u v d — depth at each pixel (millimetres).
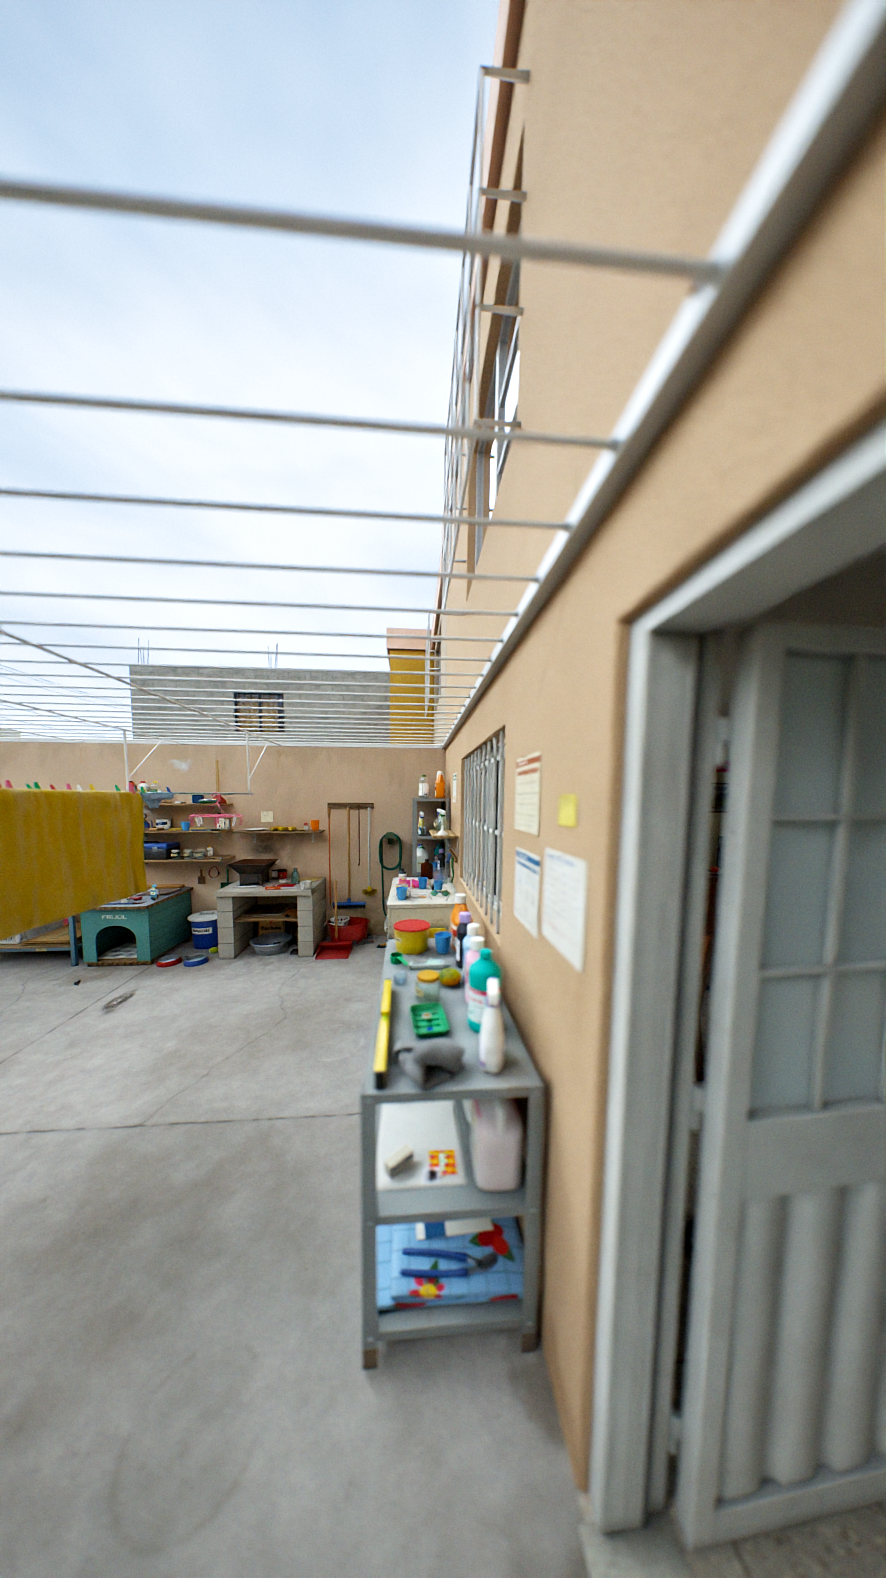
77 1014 2345
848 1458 718
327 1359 910
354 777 3611
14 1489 737
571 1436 765
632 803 600
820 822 613
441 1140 1058
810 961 632
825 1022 624
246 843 3586
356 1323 972
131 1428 809
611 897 642
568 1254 783
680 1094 648
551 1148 880
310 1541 687
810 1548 683
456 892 2651
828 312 300
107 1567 663
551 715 891
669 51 488
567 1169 790
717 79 411
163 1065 1903
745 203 328
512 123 1266
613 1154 651
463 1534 694
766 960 622
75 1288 1038
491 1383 874
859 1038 658
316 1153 1437
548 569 801
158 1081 1796
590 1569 663
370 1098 839
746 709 567
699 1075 1815
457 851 2628
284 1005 2460
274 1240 1153
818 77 269
